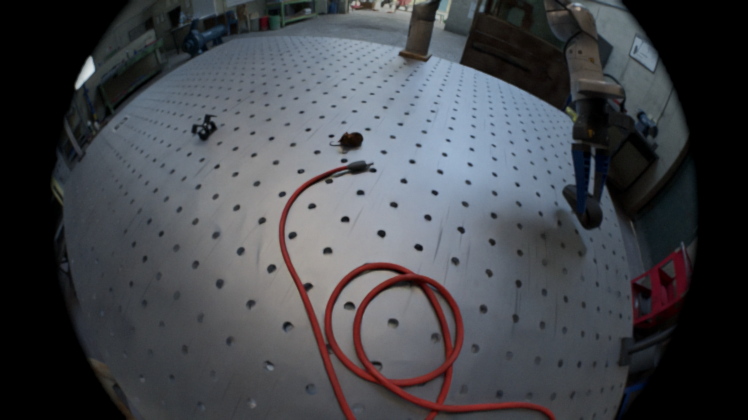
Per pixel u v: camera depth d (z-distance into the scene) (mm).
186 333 170
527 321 219
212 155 328
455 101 515
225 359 167
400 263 254
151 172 294
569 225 317
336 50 688
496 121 485
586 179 246
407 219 290
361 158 348
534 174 383
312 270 239
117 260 189
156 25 3384
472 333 211
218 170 309
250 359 173
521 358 192
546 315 223
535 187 360
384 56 677
